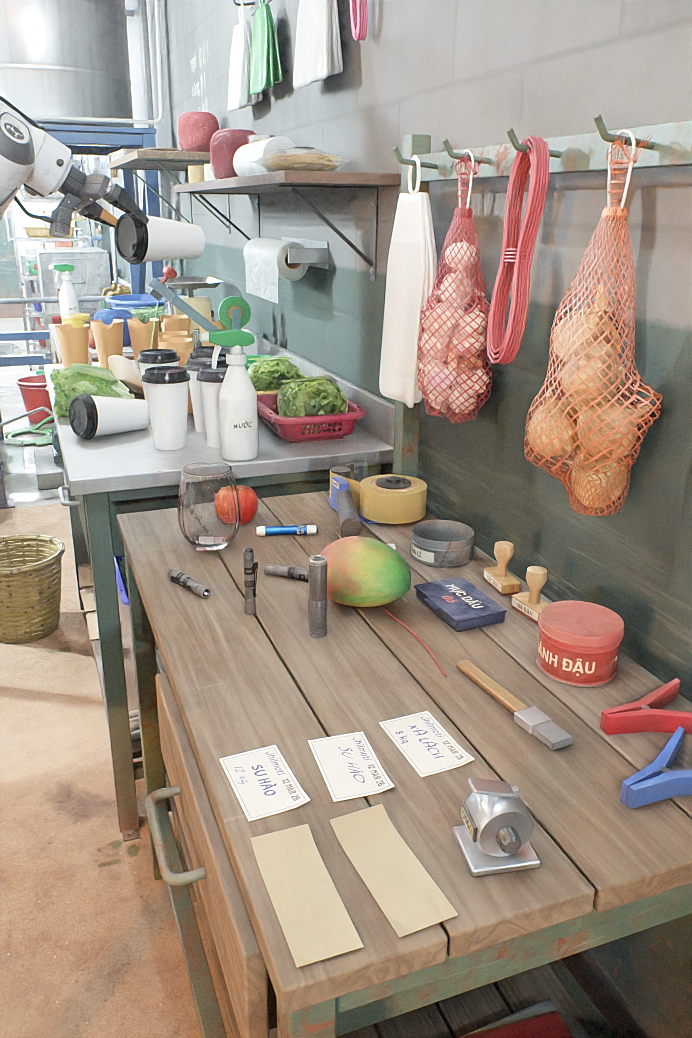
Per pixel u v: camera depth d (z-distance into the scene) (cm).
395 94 147.5
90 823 173.9
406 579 102.4
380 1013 65.8
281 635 98.4
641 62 90.8
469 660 93.4
